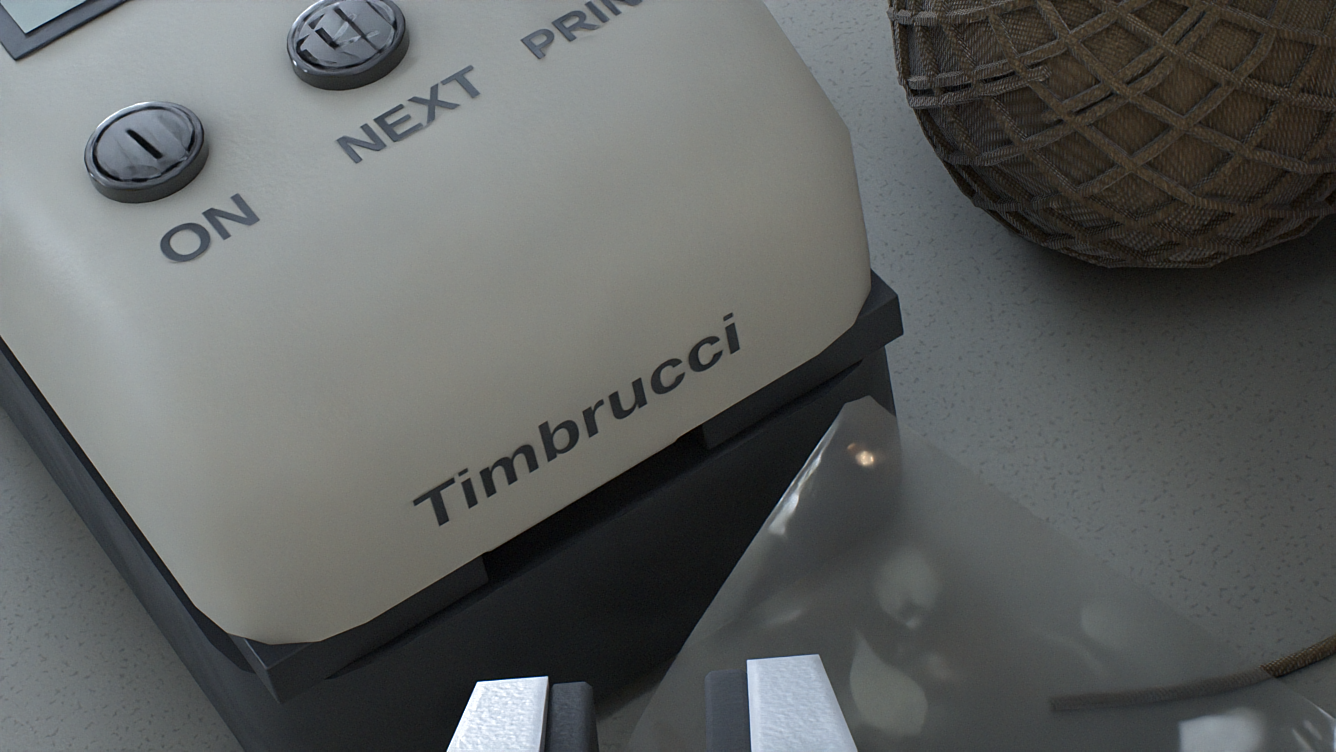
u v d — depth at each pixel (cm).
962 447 61.4
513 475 54.0
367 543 53.2
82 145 54.6
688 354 54.5
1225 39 58.2
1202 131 58.7
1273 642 57.4
